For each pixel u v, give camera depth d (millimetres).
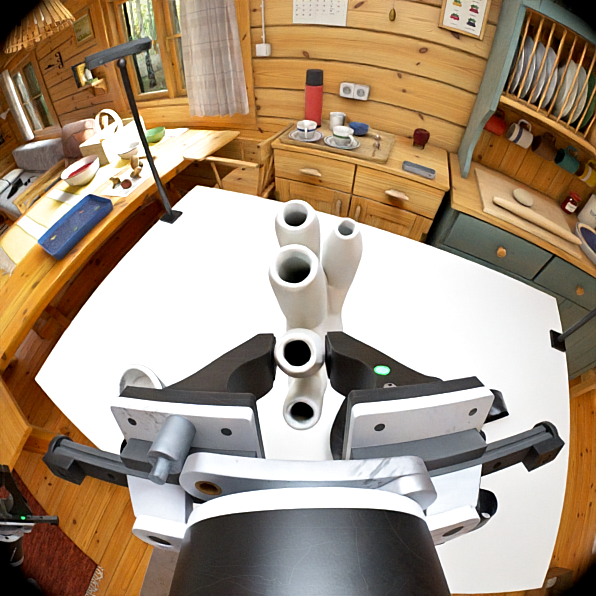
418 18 615
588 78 336
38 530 640
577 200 749
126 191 1003
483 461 58
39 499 758
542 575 226
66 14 390
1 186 1795
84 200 943
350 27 746
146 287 655
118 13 816
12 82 1275
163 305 624
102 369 517
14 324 603
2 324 597
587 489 780
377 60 828
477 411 63
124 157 1160
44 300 686
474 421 65
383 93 941
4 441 592
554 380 505
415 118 975
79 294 1212
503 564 274
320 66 933
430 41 679
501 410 432
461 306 638
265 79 1060
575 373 1052
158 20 847
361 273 692
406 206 951
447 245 917
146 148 599
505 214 717
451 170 894
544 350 557
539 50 402
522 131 708
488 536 321
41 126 1798
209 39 845
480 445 59
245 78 1065
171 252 729
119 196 987
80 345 547
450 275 698
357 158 883
